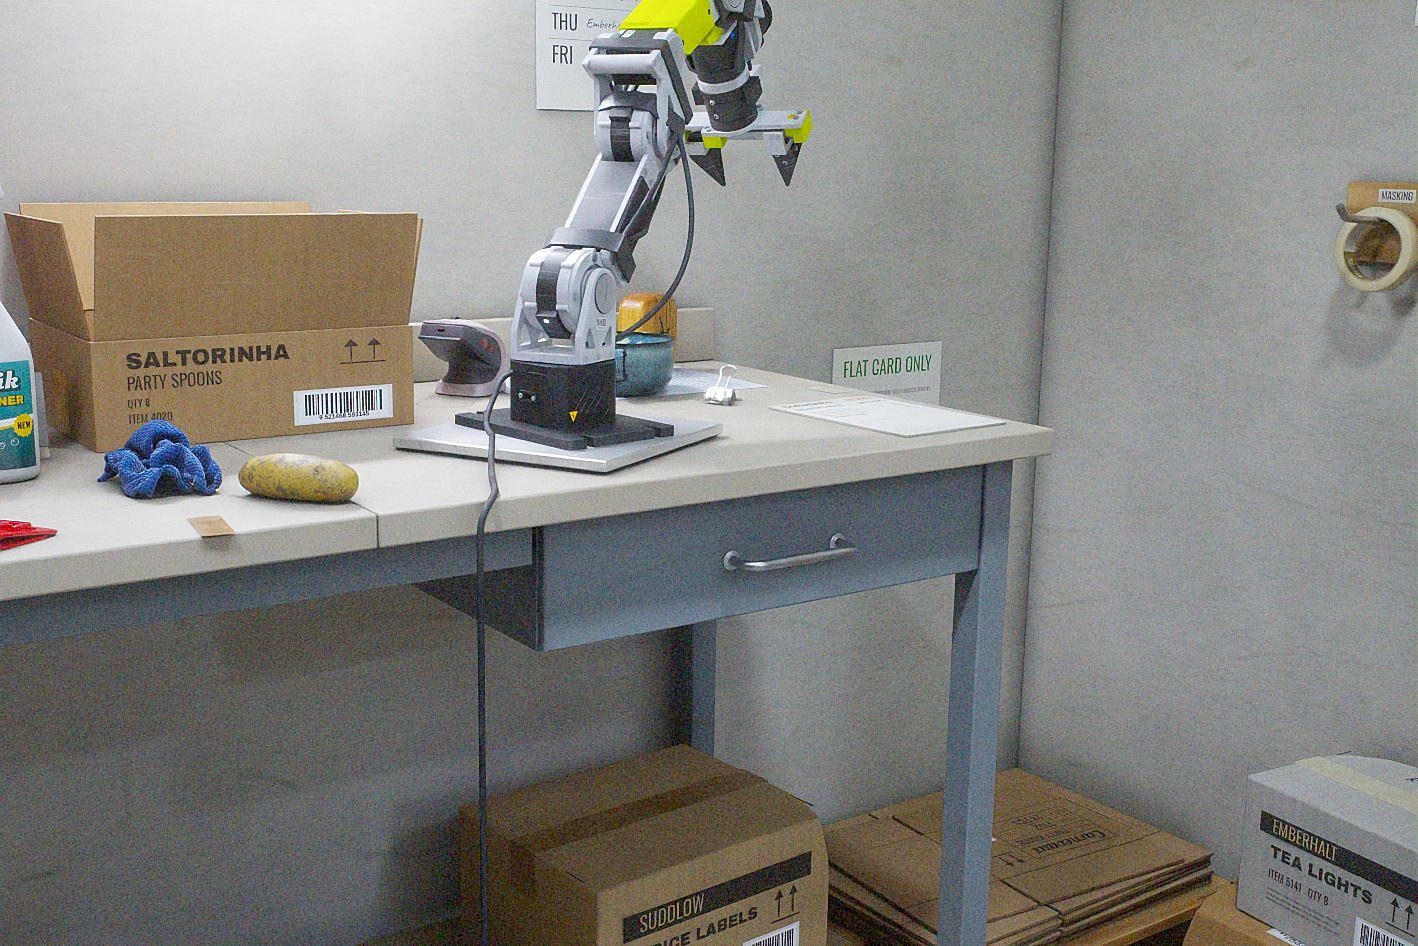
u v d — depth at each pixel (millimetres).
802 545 1526
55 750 1723
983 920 1770
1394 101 1996
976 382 2445
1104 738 2493
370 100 1803
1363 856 1850
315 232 1487
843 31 2178
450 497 1277
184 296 1440
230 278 1458
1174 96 2263
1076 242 2437
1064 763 2567
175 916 1836
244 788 1858
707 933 1766
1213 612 2300
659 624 1442
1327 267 2095
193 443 1476
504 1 1878
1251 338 2201
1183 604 2342
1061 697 2558
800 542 1523
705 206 2095
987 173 2383
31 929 1741
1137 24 2303
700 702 2153
